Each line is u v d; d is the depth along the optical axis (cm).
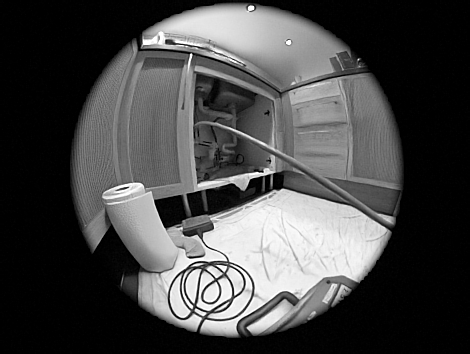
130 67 12.5
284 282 14.1
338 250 16.2
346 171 39.6
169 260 17.5
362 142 27.6
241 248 28.2
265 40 62.6
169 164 32.4
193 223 35.6
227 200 68.0
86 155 6.1
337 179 46.7
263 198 67.4
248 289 13.9
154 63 18.6
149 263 13.2
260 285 14.7
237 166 102.8
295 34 40.3
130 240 11.4
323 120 45.7
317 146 53.2
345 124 34.3
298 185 73.6
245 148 97.1
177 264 19.4
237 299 11.3
